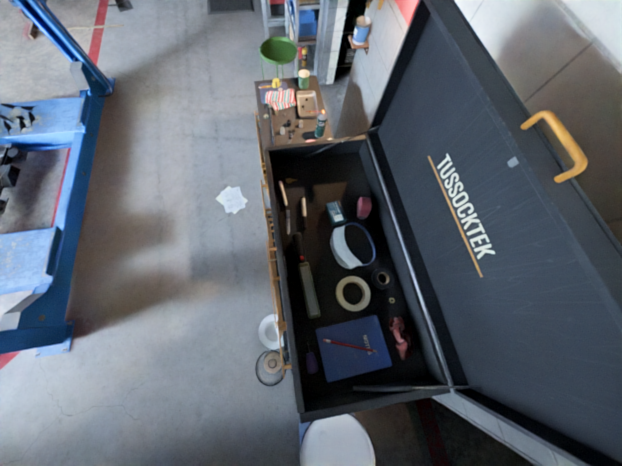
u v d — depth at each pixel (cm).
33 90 286.3
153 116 276.3
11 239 198.4
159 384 180.5
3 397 176.0
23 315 165.4
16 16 335.1
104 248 217.9
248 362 186.9
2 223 224.7
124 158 254.2
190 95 289.7
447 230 57.6
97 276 208.6
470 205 49.2
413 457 168.1
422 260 70.2
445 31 44.2
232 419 173.6
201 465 164.0
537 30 62.0
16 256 193.3
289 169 91.4
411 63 61.7
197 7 354.0
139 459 164.6
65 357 185.8
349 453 114.0
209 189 242.8
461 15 45.0
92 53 312.2
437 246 62.6
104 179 244.3
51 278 187.6
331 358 67.1
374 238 81.8
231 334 193.9
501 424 91.9
